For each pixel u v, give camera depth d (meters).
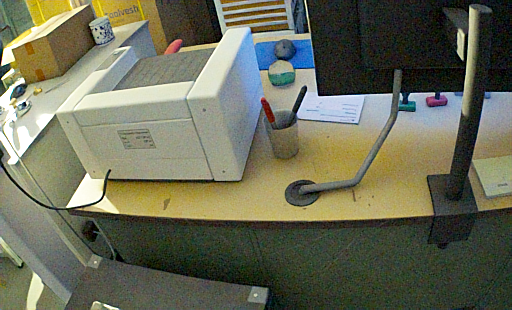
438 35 0.480
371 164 0.629
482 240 0.574
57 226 1.069
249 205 0.613
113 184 0.725
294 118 0.673
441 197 0.522
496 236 0.561
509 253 0.590
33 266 0.735
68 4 1.838
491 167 0.540
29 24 3.388
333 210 0.567
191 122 0.590
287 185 0.632
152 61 0.817
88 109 0.614
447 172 0.570
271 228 0.589
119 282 0.659
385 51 0.519
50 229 0.751
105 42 1.512
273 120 0.626
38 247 0.700
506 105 0.669
